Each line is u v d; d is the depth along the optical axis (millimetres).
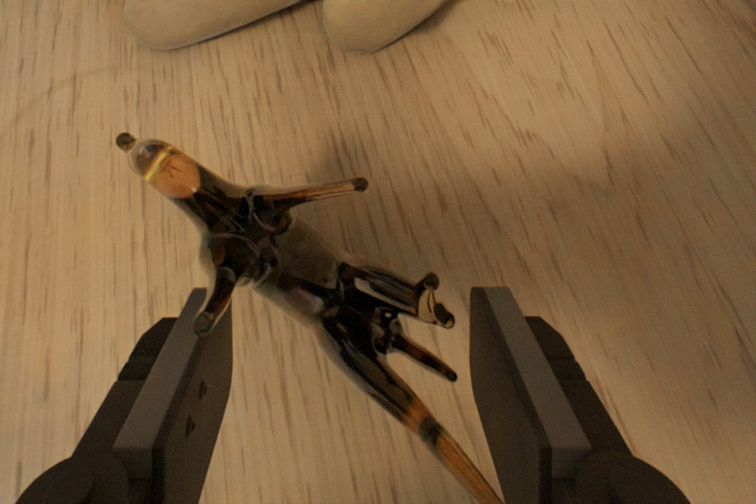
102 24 181
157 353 87
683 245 152
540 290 144
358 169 159
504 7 192
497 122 169
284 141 163
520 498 72
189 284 141
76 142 160
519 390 74
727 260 150
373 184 157
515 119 170
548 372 77
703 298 145
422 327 138
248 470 122
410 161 161
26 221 148
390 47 181
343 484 121
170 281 142
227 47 179
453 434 127
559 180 160
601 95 175
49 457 122
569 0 195
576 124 170
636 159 164
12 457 122
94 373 130
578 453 65
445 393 131
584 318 141
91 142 160
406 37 184
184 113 166
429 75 177
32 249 144
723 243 152
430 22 187
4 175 154
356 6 162
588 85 177
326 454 124
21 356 132
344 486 121
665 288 146
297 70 176
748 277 148
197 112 167
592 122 170
